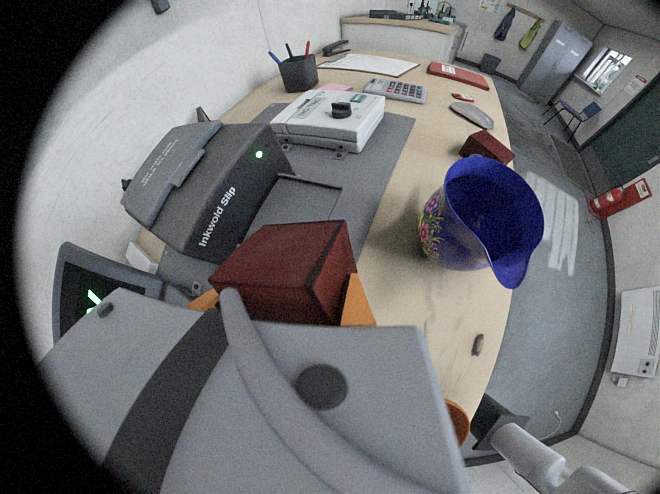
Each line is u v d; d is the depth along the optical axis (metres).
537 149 1.490
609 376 0.659
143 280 0.111
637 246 0.820
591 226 1.275
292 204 0.167
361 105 0.239
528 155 1.418
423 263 0.229
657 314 0.442
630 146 0.814
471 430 0.324
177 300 0.143
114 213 0.111
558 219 1.215
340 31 0.444
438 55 0.527
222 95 0.258
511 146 1.413
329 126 0.219
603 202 1.180
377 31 0.443
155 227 0.083
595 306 1.019
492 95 0.417
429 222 0.155
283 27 0.232
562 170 1.458
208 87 0.203
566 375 0.827
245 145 0.113
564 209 1.266
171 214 0.088
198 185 0.097
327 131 0.227
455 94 0.368
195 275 0.186
